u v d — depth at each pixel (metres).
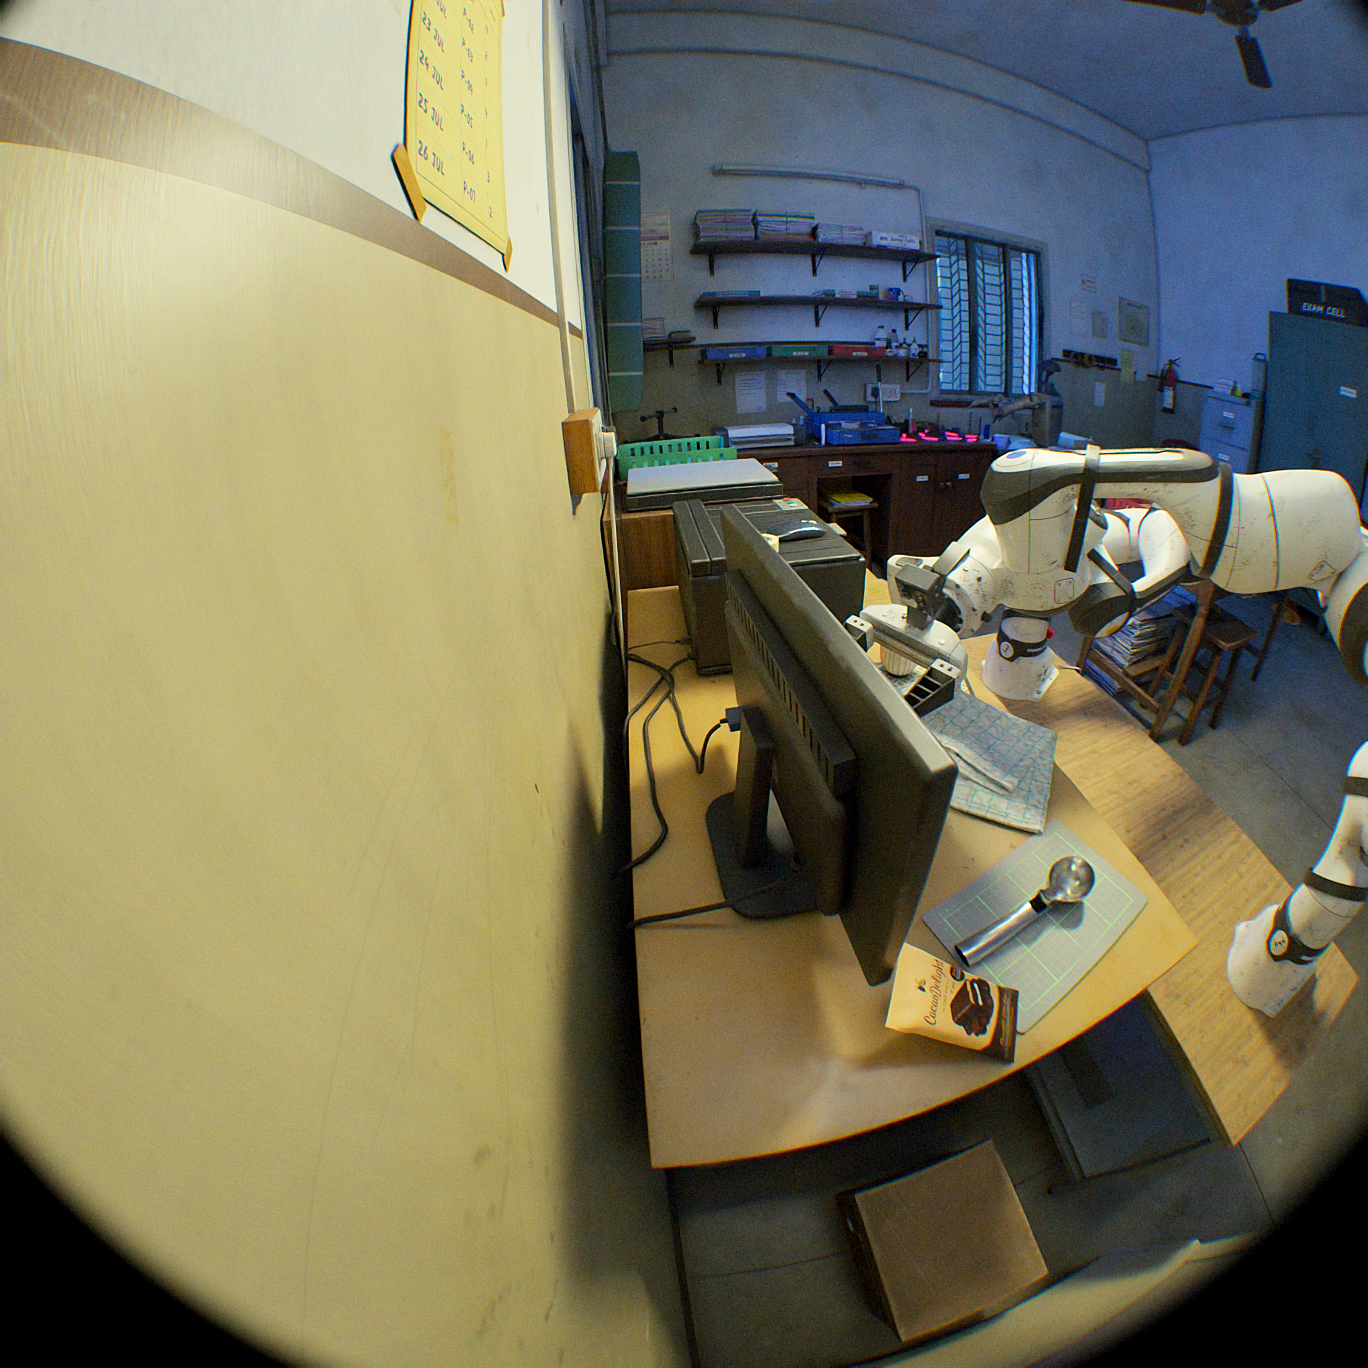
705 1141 0.234
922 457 2.599
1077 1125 0.334
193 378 0.081
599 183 2.364
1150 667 1.493
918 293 2.764
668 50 2.012
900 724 0.231
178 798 0.067
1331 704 1.021
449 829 0.208
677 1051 0.318
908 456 2.590
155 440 0.071
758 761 0.432
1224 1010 0.224
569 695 0.576
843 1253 0.288
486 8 0.247
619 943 0.611
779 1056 0.305
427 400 0.242
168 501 0.076
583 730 0.637
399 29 0.136
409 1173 0.070
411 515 0.219
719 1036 0.330
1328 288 0.953
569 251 0.932
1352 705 0.927
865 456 2.569
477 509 0.320
